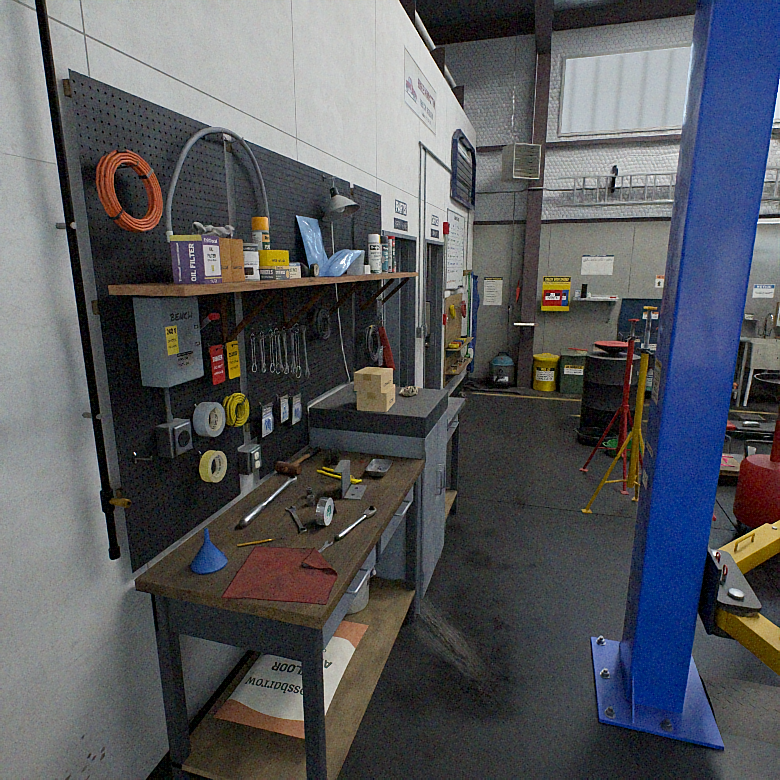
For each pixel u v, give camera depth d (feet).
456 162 19.892
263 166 7.232
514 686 7.802
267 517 6.700
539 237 24.812
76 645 4.857
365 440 8.952
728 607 6.501
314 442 9.249
